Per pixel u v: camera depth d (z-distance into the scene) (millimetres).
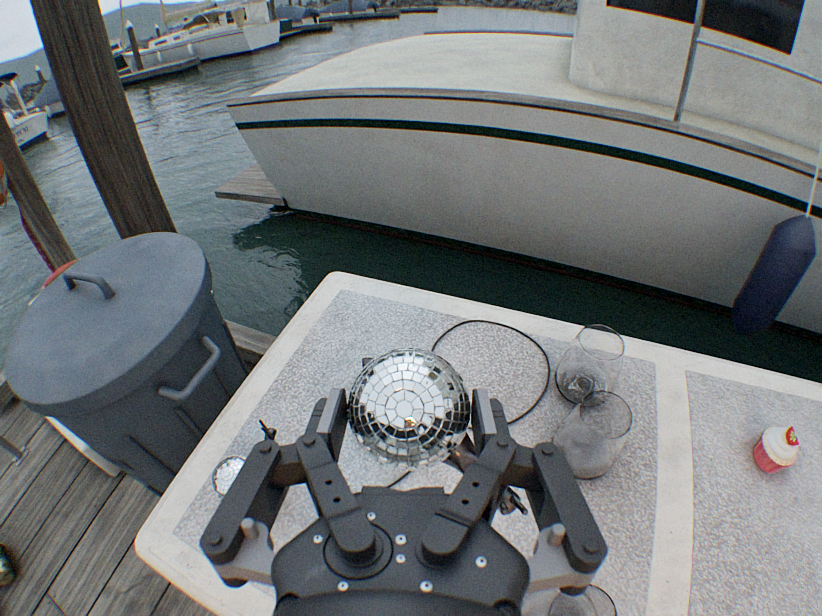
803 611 263
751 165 1084
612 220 1674
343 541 106
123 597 746
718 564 342
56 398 447
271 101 1825
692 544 370
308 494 461
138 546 395
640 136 1238
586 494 441
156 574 813
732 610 296
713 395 525
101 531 880
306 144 2027
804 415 467
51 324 531
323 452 153
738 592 309
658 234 1615
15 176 983
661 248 1686
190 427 655
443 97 1471
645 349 607
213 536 109
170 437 632
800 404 483
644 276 1972
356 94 1613
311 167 2207
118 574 792
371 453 185
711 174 1210
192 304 597
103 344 501
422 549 108
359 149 1919
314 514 441
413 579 102
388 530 119
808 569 298
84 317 539
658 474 448
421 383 180
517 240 2150
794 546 327
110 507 942
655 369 576
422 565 106
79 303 563
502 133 1507
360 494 134
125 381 497
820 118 1118
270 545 122
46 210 1147
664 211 1479
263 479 137
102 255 684
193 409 655
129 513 937
